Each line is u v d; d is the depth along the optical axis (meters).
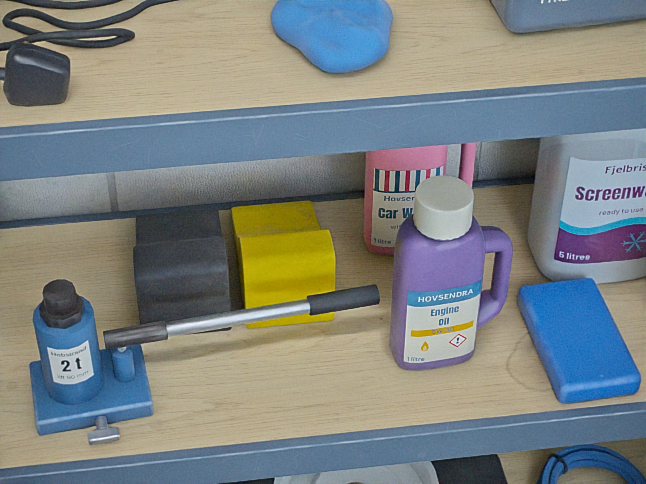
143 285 1.408
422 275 1.331
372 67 1.120
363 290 1.395
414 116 1.088
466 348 1.420
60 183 1.588
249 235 1.452
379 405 1.393
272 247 1.428
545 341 1.423
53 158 1.066
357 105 1.078
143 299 1.421
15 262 1.555
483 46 1.144
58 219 1.611
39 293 1.516
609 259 1.501
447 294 1.354
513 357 1.445
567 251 1.491
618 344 1.418
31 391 1.406
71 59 1.127
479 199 1.644
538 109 1.101
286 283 1.435
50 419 1.349
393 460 1.385
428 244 1.312
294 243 1.433
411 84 1.102
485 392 1.407
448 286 1.348
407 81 1.105
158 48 1.140
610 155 1.399
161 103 1.080
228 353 1.448
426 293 1.347
